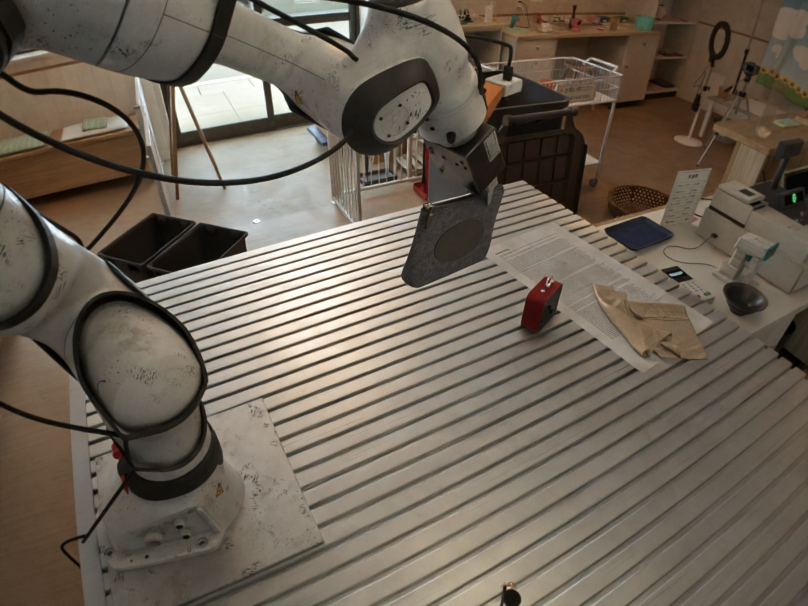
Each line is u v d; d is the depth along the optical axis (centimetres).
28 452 176.7
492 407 88.1
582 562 66.6
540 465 80.3
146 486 59.7
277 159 381.7
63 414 191.6
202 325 103.9
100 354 43.2
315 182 350.7
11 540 149.3
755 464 77.9
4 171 301.5
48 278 37.5
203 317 106.7
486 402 89.0
